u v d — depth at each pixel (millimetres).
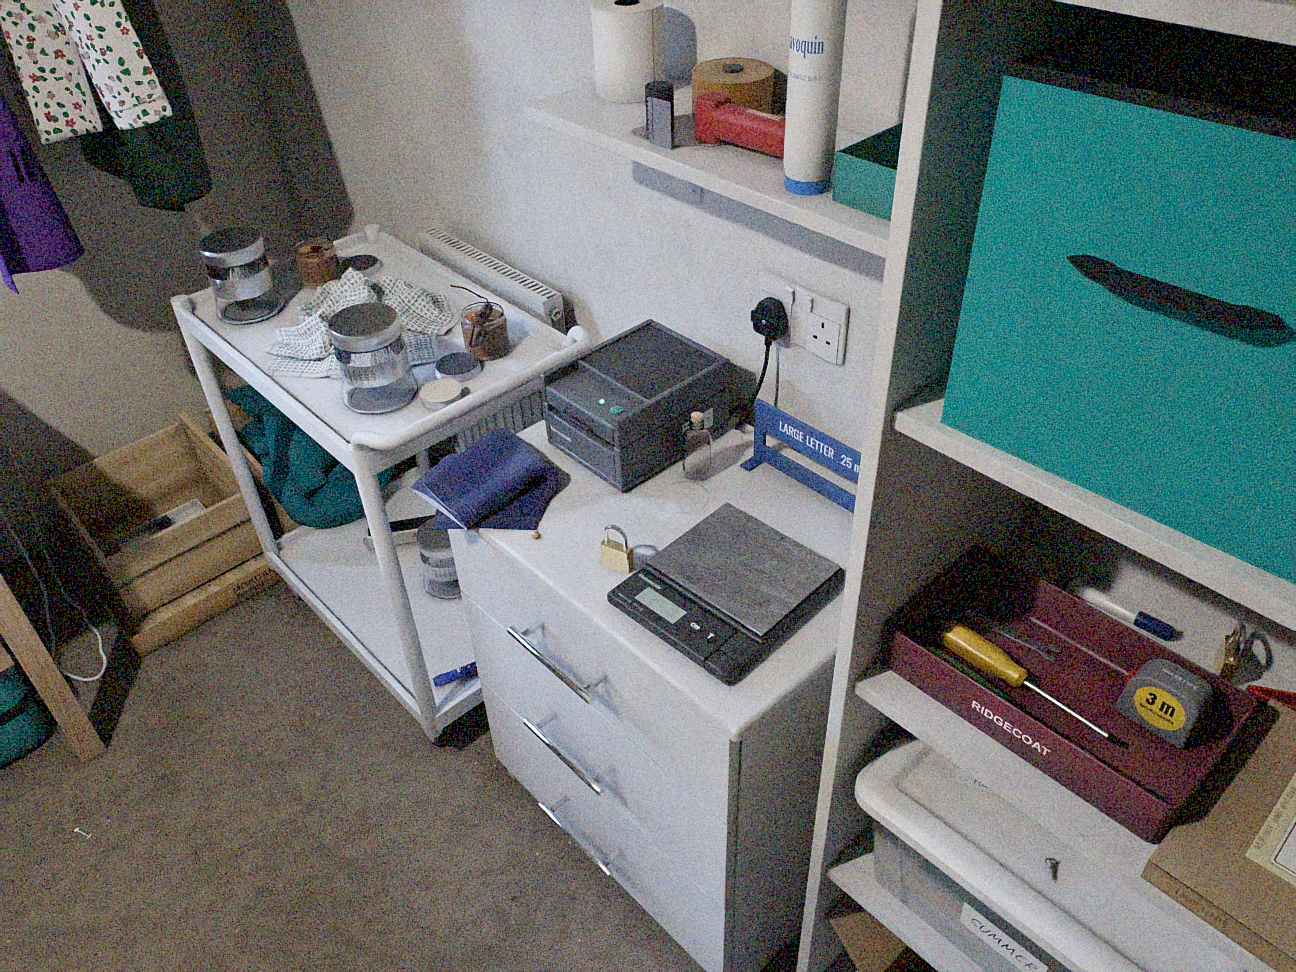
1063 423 737
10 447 2269
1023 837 1082
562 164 1593
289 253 2515
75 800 1867
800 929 1626
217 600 2194
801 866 1486
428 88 1782
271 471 2192
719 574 1219
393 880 1722
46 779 1905
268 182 2398
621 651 1225
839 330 1302
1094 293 673
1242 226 588
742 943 1461
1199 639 1078
